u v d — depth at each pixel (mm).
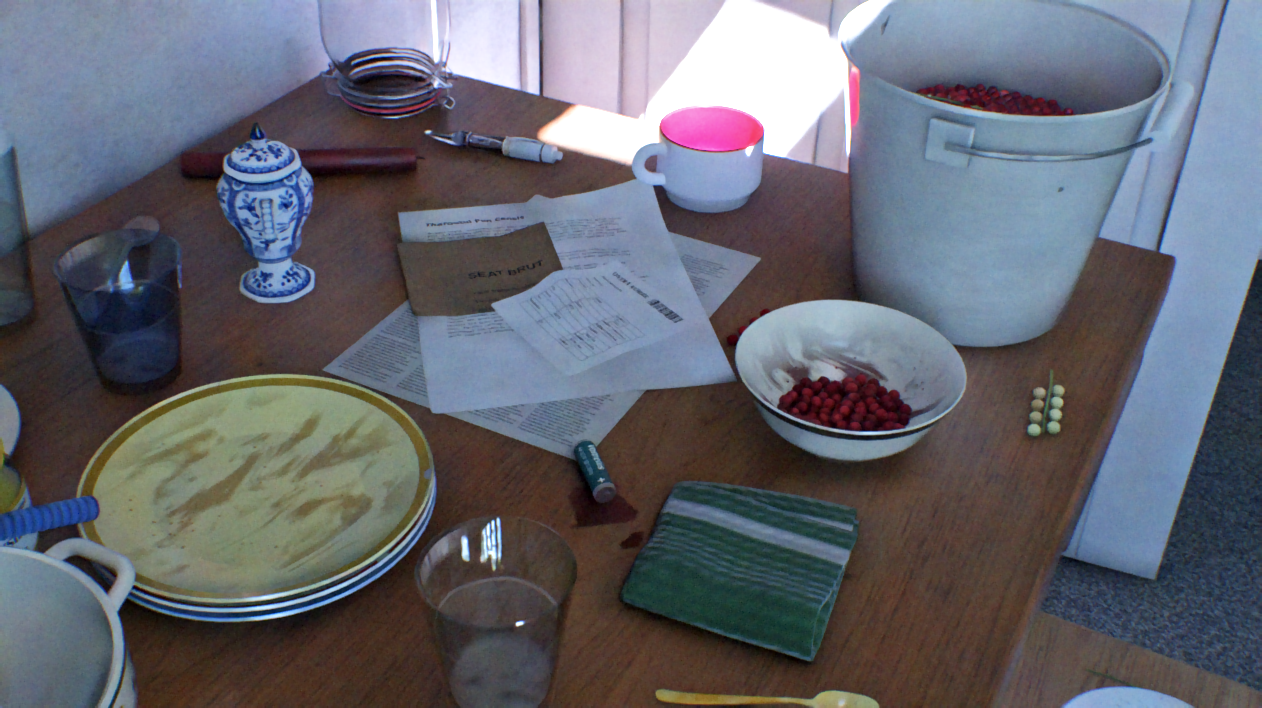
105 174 1244
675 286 1125
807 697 789
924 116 956
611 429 978
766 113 1796
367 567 826
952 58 1133
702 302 1109
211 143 1304
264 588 803
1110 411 1012
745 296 1119
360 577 818
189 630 817
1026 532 904
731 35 1758
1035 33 1113
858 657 814
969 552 887
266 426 935
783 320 996
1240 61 1549
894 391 982
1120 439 1849
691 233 1196
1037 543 896
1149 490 1873
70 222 1183
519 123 1354
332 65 1390
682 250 1171
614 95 1856
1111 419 1010
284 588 801
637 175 1207
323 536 854
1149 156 1647
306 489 888
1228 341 1724
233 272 1127
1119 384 1038
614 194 1230
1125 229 1703
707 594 817
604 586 855
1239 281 1679
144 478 886
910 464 956
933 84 1141
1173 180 1658
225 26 1325
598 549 881
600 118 1367
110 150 1241
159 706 771
